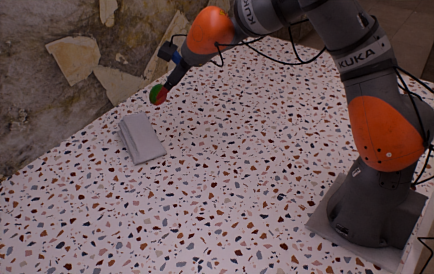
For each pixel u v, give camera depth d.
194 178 1.402
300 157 1.470
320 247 1.171
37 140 1.475
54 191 1.373
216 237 1.209
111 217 1.279
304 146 1.516
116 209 1.304
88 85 1.578
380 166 0.935
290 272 1.112
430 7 4.406
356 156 1.465
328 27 0.889
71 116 1.566
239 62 2.020
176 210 1.294
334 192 1.311
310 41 3.870
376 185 1.058
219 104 1.743
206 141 1.554
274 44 2.159
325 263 1.130
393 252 1.132
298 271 1.114
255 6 1.000
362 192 1.077
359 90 0.926
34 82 1.372
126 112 1.717
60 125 1.537
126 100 1.787
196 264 1.140
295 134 1.572
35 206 1.323
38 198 1.350
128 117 1.566
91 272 1.129
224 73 1.942
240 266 1.131
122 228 1.244
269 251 1.166
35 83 1.377
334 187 1.328
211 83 1.876
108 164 1.470
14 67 1.291
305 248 1.170
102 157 1.500
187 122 1.651
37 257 1.172
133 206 1.312
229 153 1.497
